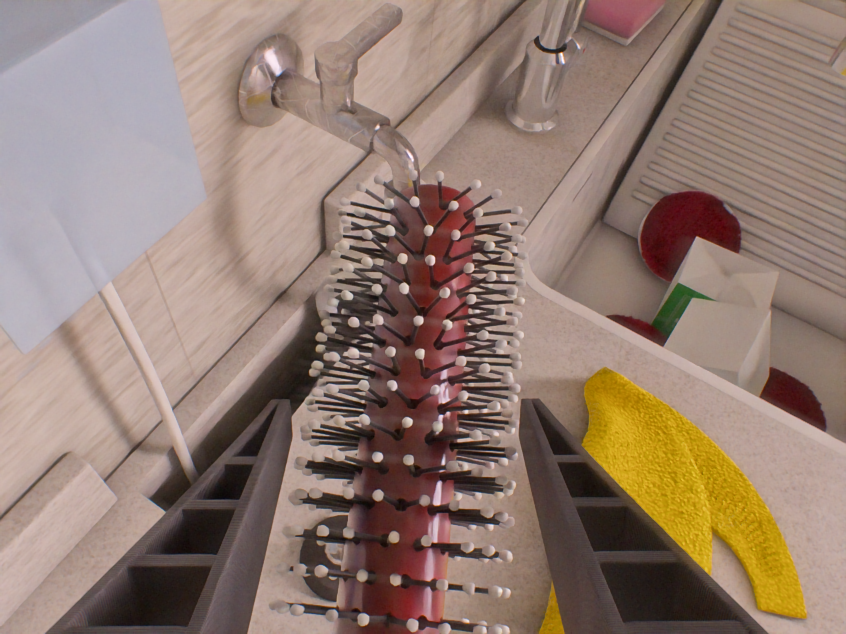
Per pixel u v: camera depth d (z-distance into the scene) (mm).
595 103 701
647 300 848
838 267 824
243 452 128
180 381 469
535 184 628
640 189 891
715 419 504
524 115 658
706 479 474
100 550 419
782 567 443
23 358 328
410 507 138
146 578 96
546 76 618
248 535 107
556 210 615
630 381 477
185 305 428
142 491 455
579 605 98
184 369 466
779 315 851
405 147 365
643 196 884
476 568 431
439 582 122
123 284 366
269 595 412
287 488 450
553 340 533
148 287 386
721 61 883
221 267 443
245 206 432
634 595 98
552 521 116
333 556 403
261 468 119
